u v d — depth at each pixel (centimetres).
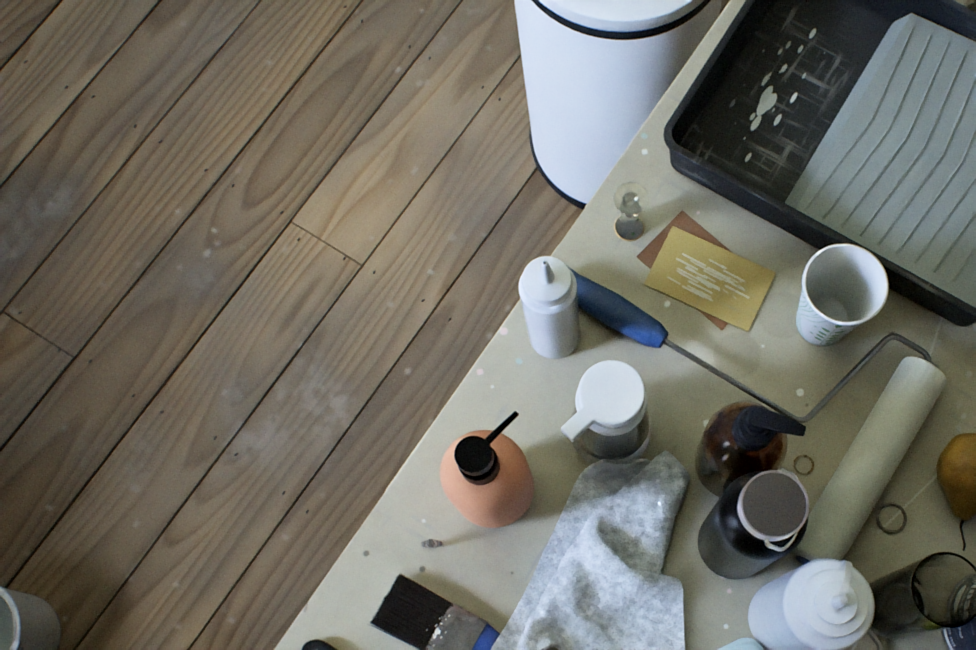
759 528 79.0
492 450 85.3
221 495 180.3
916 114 109.9
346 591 100.2
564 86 157.0
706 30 150.8
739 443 88.9
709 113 112.5
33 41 196.7
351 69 198.8
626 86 153.1
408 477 102.8
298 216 191.9
